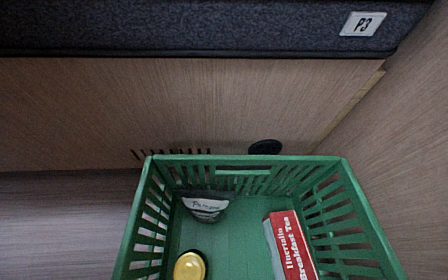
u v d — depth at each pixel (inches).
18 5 6.36
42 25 6.91
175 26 7.14
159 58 8.68
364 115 11.52
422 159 8.37
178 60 8.81
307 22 7.24
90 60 8.61
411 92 8.78
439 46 7.67
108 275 14.39
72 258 15.00
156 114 12.05
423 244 8.39
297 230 13.67
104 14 6.65
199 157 10.80
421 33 8.31
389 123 9.90
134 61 8.75
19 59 8.42
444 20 7.49
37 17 6.68
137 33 7.23
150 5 6.51
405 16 7.19
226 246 15.48
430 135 8.04
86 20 6.82
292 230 13.66
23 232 16.05
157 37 7.45
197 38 7.60
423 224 8.38
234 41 7.74
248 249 15.39
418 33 8.43
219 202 12.09
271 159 10.91
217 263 14.72
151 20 6.89
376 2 6.77
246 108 11.94
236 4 6.62
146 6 6.53
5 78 9.24
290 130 14.33
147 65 8.96
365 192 11.55
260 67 9.34
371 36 7.79
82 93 10.28
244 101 11.38
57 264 14.72
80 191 18.48
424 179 8.31
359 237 9.67
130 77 9.51
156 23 6.99
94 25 6.96
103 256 15.15
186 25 7.14
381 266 8.32
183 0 6.47
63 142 14.39
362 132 11.70
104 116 12.00
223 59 8.87
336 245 11.73
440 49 7.64
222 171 12.86
